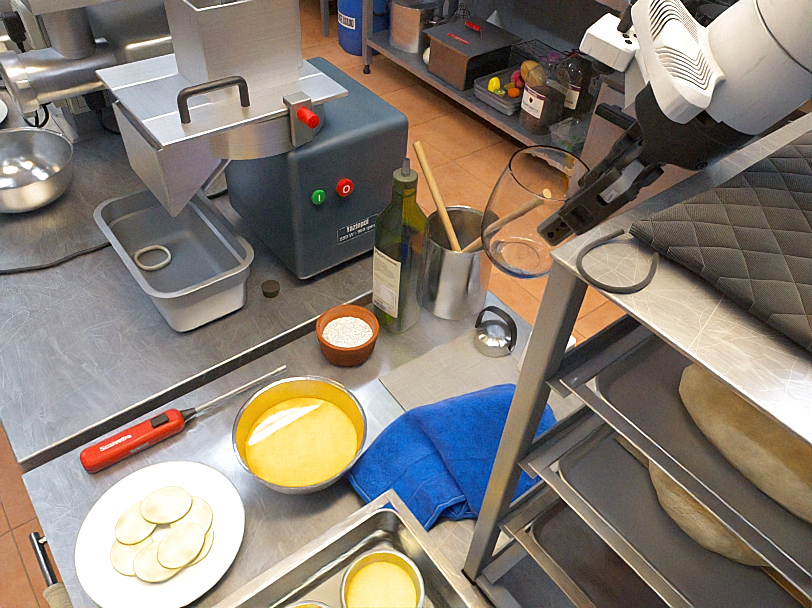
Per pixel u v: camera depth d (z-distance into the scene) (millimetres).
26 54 1012
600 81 3152
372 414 859
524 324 996
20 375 870
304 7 4113
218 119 783
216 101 810
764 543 371
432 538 741
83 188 1176
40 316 947
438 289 957
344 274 1053
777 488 388
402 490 762
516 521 605
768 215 390
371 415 857
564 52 3252
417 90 3396
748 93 374
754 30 360
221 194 1183
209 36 755
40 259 1034
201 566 694
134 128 813
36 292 982
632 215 413
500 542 742
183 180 822
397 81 3456
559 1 3153
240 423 766
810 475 374
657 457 408
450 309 976
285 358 919
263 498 763
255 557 713
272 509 754
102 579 676
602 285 357
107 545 704
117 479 770
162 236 1076
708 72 372
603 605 564
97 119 1296
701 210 394
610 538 483
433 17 3150
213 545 711
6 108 1326
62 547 708
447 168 2877
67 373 877
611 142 2231
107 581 675
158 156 783
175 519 716
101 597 660
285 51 829
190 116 783
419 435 797
